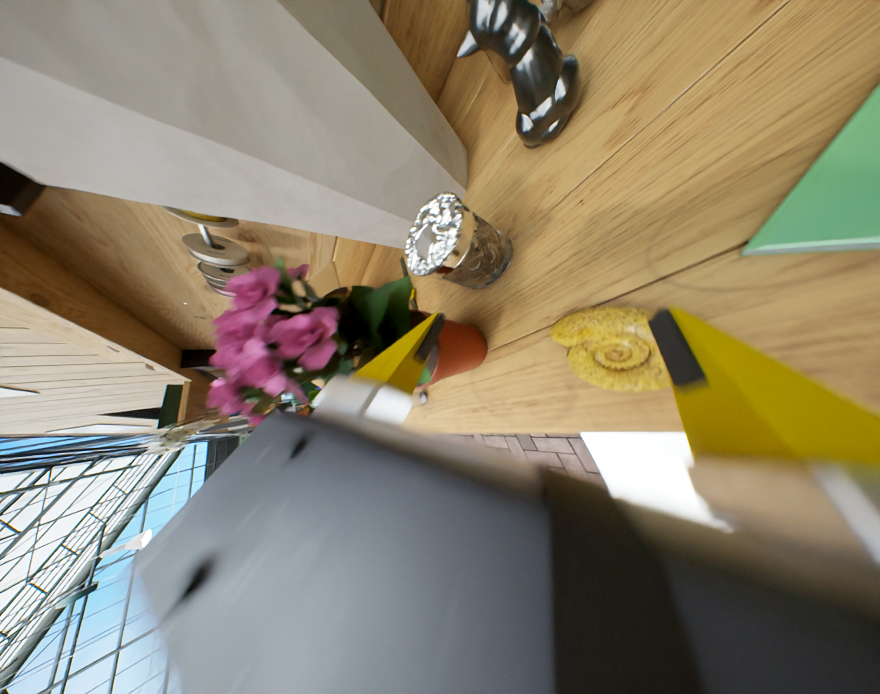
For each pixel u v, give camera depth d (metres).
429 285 0.358
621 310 0.142
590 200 0.164
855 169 0.084
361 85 0.155
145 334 0.654
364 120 0.171
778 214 0.098
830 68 0.091
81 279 0.462
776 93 0.101
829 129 0.092
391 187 0.224
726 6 0.111
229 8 0.112
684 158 0.125
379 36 0.163
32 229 0.360
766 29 0.102
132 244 0.422
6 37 0.093
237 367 0.116
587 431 0.176
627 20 0.142
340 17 0.140
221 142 0.147
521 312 0.219
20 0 0.089
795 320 0.101
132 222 0.385
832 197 0.088
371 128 0.177
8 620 4.376
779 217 0.098
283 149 0.164
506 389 0.240
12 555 3.912
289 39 0.127
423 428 0.404
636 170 0.142
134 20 0.103
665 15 0.128
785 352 0.103
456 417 0.318
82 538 5.366
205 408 1.148
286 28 0.124
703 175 0.120
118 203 0.353
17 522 3.758
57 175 0.155
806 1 0.094
